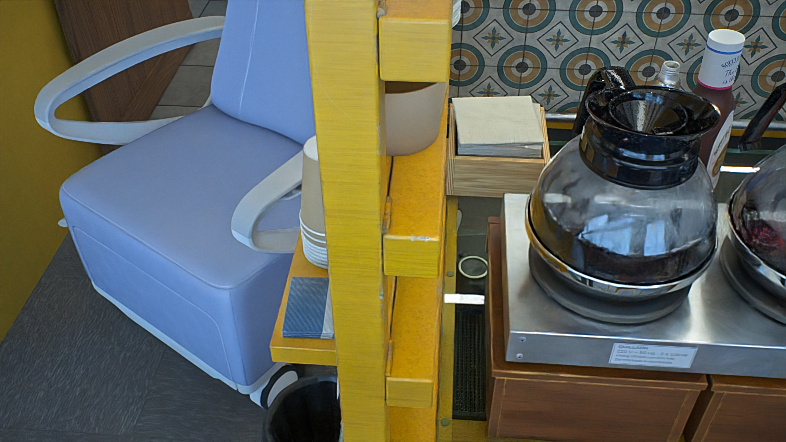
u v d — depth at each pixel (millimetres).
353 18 402
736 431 704
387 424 679
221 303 1505
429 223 515
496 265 775
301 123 1845
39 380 1910
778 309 644
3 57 1950
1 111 1953
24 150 2069
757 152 2531
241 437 1780
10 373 1927
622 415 703
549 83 2426
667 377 667
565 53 2351
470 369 1130
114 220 1645
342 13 401
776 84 2360
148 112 2782
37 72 2114
